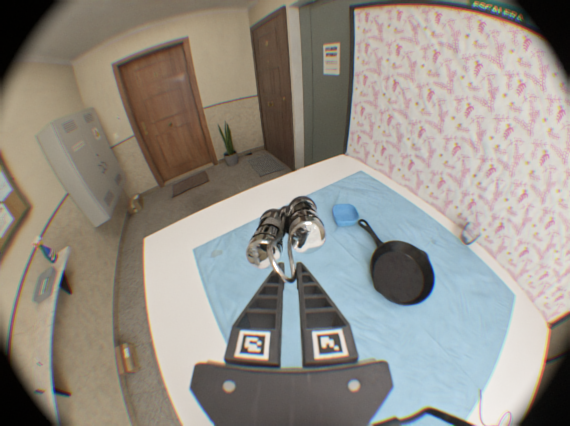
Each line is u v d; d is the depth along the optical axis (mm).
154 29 1044
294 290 505
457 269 462
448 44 279
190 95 2038
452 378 214
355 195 803
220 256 607
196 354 362
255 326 112
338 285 504
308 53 1318
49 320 242
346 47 973
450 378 217
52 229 582
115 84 1220
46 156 538
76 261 780
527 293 246
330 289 497
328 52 1138
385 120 748
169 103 1940
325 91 1442
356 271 531
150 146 2148
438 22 243
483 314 309
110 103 1326
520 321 200
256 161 2764
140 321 1028
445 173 587
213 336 406
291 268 163
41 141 443
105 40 711
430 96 485
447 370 239
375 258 536
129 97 1513
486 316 298
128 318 1026
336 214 712
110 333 808
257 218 735
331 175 937
